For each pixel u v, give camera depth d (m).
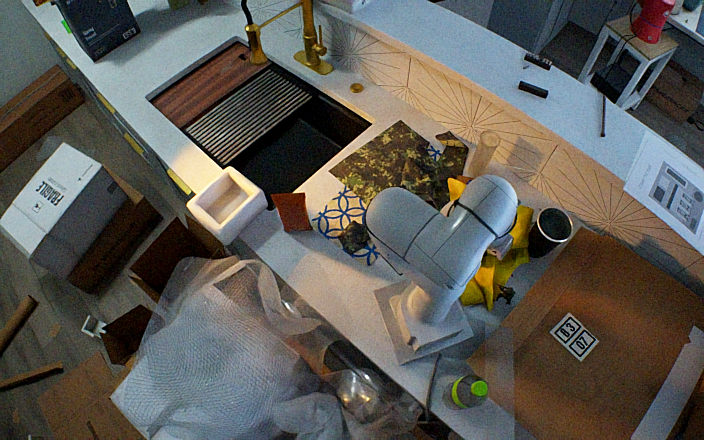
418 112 1.255
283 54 1.420
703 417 0.584
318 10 1.249
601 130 0.884
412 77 1.171
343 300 0.968
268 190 1.432
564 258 0.944
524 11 2.309
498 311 0.936
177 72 1.405
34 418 1.603
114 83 1.404
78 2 1.262
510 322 0.874
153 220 2.149
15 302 1.916
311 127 1.564
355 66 1.331
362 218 1.071
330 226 1.062
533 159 1.037
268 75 1.433
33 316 1.876
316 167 1.473
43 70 2.533
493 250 0.807
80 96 2.620
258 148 1.529
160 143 1.234
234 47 1.511
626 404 0.693
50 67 2.566
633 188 0.796
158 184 2.272
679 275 0.866
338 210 1.085
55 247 1.638
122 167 2.350
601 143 0.864
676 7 1.876
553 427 0.708
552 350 0.812
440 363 0.883
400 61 1.158
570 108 0.920
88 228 1.801
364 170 1.142
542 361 0.803
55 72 2.503
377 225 0.538
